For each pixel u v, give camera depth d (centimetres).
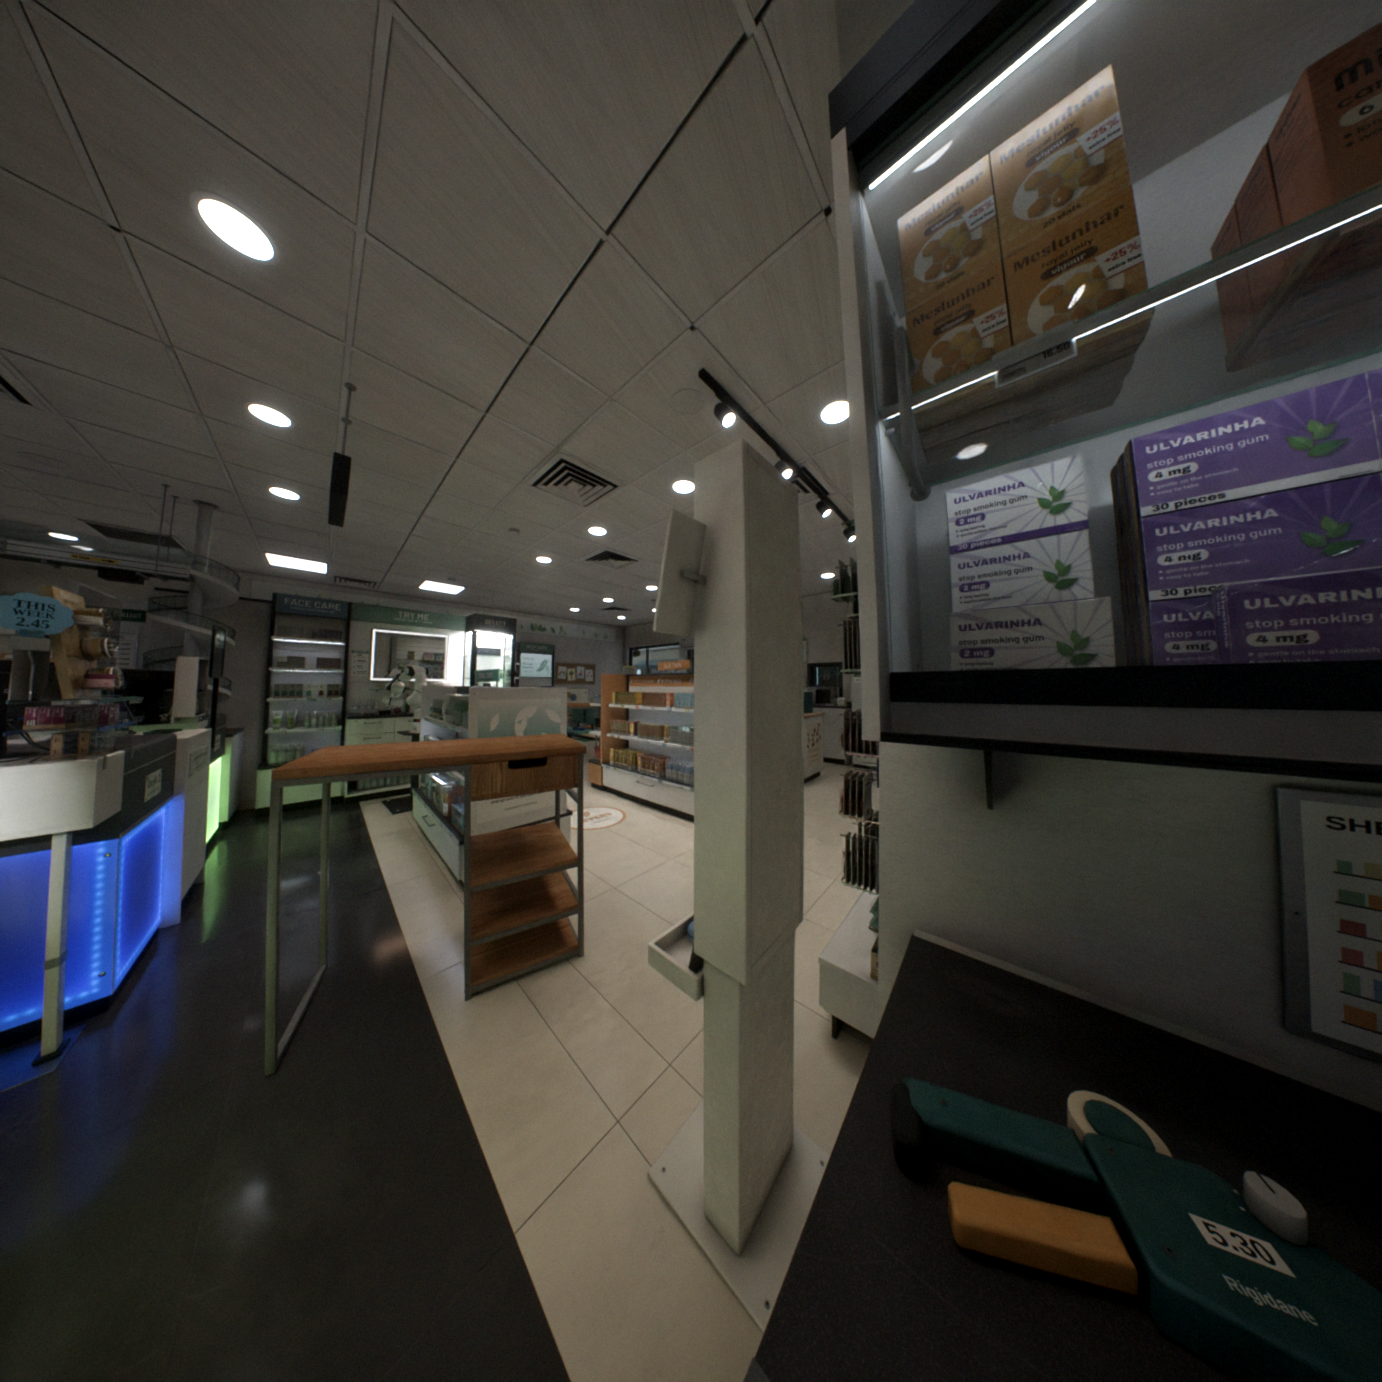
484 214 110.8
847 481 273.3
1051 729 25.7
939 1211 21.5
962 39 27.2
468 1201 75.3
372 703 393.6
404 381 176.0
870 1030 108.2
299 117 88.0
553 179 102.7
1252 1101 26.4
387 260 122.5
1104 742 23.8
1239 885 30.9
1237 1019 30.3
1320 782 28.4
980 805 45.0
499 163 98.9
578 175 102.1
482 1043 112.9
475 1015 123.2
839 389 184.9
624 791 382.1
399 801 352.2
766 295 137.9
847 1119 26.9
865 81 32.7
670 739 347.1
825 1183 23.1
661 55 80.5
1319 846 27.8
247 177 98.8
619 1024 121.6
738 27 76.6
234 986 129.2
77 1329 55.5
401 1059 106.3
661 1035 117.6
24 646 95.5
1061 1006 36.1
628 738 386.5
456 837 203.9
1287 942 28.5
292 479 258.5
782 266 127.3
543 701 241.9
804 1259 19.6
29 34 72.9
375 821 301.2
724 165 100.2
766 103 88.1
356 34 76.1
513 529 356.4
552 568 485.9
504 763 142.0
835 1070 105.3
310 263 122.0
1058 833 39.7
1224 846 31.6
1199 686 20.3
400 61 80.2
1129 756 20.3
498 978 135.6
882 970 51.4
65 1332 55.1
